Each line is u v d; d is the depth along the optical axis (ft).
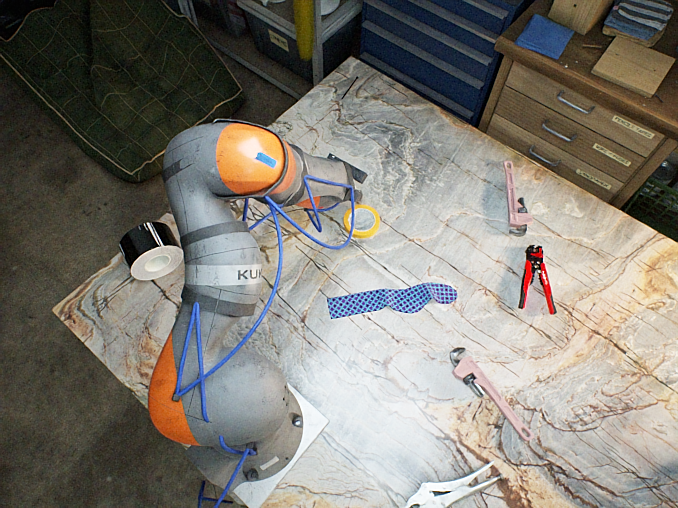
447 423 4.044
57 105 8.297
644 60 5.237
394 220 4.942
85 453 6.448
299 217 4.979
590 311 4.464
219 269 2.730
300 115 5.602
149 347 4.386
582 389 4.150
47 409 6.714
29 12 8.264
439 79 7.204
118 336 4.439
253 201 5.078
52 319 7.307
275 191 2.999
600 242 4.784
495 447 3.954
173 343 2.786
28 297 7.477
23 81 8.276
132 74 8.705
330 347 4.354
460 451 3.945
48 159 8.679
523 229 4.791
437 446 3.965
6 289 7.545
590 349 4.305
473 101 7.068
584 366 4.238
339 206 5.030
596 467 3.877
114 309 4.559
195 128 2.832
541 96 5.766
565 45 5.408
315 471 3.897
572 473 3.860
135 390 4.215
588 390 4.146
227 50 9.505
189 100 8.593
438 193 5.080
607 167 5.851
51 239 7.934
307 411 4.061
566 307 4.485
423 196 5.067
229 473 3.566
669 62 5.215
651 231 4.828
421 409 4.098
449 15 6.277
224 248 2.755
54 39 8.352
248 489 3.805
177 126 8.401
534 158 6.488
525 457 3.917
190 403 2.700
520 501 3.777
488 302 4.521
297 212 5.007
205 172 2.743
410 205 5.020
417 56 7.177
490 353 4.303
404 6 6.711
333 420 4.070
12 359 7.042
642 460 3.895
